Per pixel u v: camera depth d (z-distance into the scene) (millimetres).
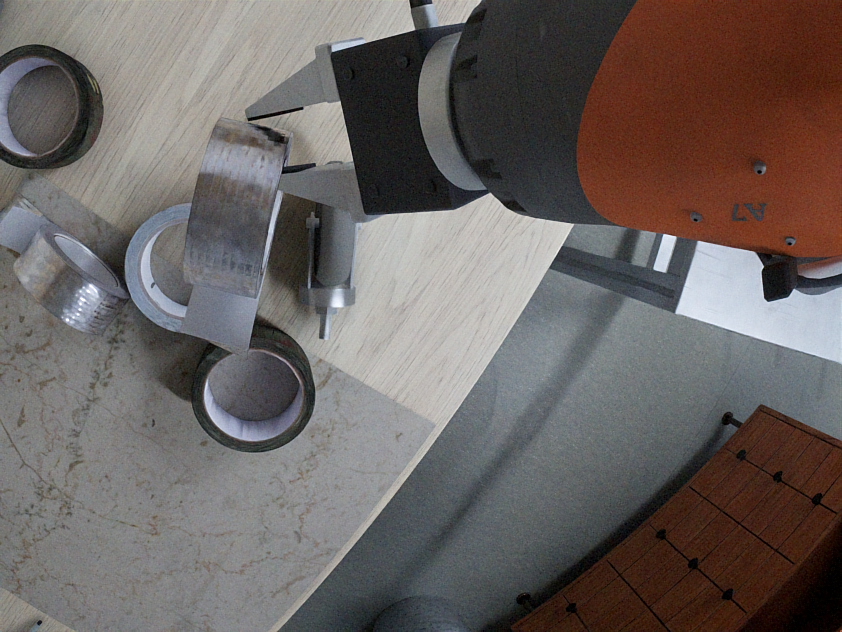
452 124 302
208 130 674
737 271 714
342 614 1534
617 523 1541
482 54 273
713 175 197
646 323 1559
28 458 661
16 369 664
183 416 663
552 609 1344
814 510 927
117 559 657
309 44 676
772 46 168
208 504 660
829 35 153
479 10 288
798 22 162
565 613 1297
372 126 351
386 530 1543
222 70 675
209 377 665
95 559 657
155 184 672
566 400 1554
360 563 1540
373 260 670
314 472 661
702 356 1556
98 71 675
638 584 1206
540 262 669
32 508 659
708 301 713
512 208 294
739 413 1549
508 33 263
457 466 1549
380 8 677
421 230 671
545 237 670
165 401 664
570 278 1563
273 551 658
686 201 213
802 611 820
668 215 226
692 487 1365
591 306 1561
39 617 655
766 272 208
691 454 1546
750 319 712
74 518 659
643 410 1552
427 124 310
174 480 661
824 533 836
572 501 1544
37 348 665
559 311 1561
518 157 264
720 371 1554
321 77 379
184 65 676
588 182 244
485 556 1540
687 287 714
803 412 1547
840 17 151
